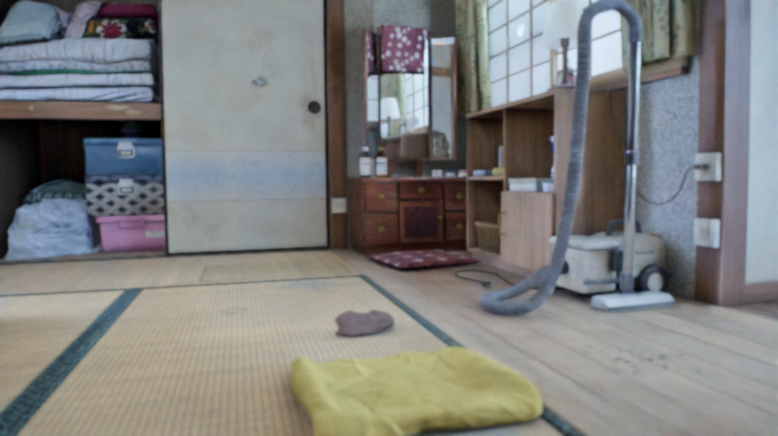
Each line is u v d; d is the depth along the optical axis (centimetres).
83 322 147.3
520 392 85.3
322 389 89.1
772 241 162.8
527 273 208.6
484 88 292.5
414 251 262.4
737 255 157.4
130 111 278.2
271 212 293.5
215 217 285.5
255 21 285.5
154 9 301.1
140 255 281.3
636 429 81.0
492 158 259.3
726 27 151.8
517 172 222.0
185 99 278.0
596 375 103.9
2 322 147.1
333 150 298.9
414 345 125.1
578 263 165.6
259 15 285.9
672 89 173.7
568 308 158.4
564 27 186.1
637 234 174.9
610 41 205.2
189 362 114.3
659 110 179.6
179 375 106.5
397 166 311.0
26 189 306.9
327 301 171.9
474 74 294.1
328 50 295.1
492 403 83.1
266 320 148.9
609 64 206.3
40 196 299.4
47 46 267.9
